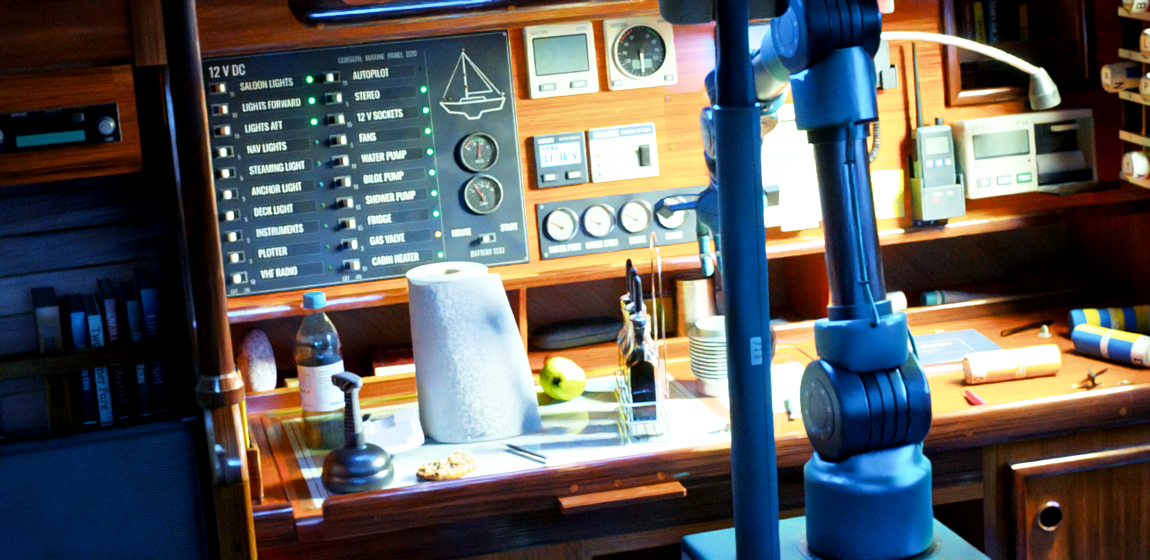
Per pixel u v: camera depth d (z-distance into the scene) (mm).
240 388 2502
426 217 3101
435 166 3098
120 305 3312
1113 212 3337
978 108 3283
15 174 2724
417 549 2716
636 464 2741
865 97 2421
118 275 3307
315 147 3056
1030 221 3307
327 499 2658
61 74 2712
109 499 2988
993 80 3365
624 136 3154
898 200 3265
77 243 3286
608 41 3131
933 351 3164
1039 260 3661
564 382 3058
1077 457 2892
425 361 2919
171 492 3016
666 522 2789
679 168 3184
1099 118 3330
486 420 2924
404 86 3078
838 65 2408
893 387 2442
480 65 3100
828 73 2410
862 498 2444
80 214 3284
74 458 2982
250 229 3045
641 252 3181
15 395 3276
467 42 3093
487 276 2939
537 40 3107
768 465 2362
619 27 3133
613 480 2738
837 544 2470
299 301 3064
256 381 3197
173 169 2756
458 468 2780
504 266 3136
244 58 3024
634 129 3157
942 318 3386
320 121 3055
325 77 3051
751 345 2325
